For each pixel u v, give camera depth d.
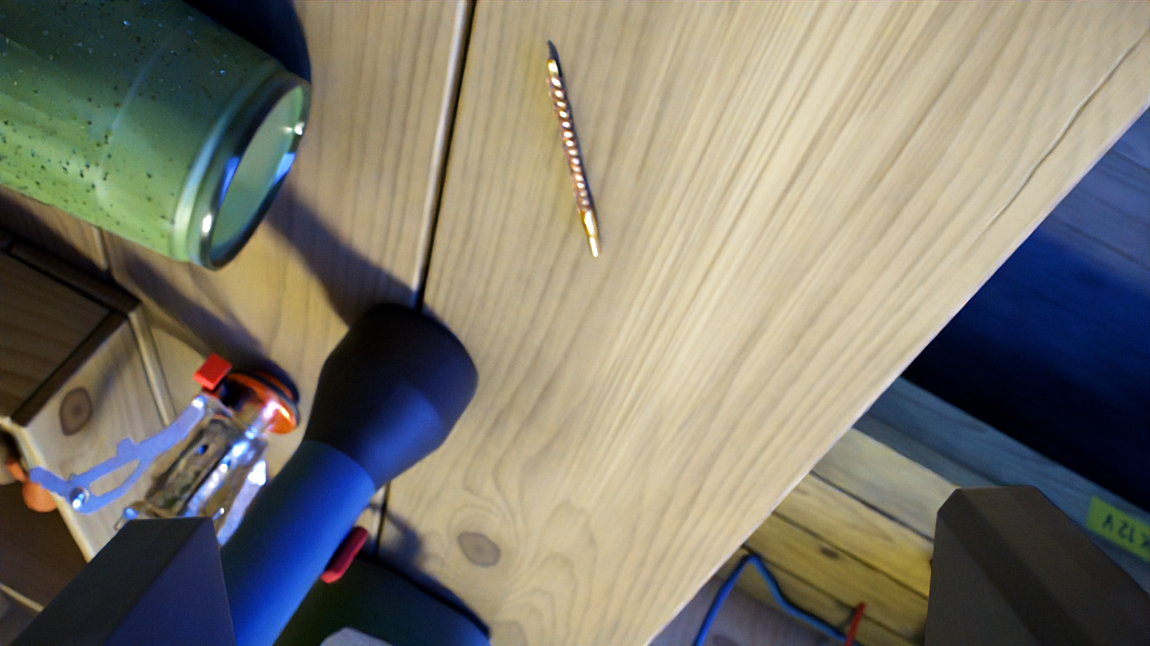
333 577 0.362
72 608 0.084
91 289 0.483
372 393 0.372
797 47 0.239
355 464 0.367
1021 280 1.426
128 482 0.431
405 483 0.504
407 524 0.539
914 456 1.091
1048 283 1.410
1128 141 1.217
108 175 0.282
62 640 0.079
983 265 0.261
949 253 0.263
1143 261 1.322
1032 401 1.578
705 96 0.261
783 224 0.280
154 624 0.087
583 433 0.400
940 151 0.243
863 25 0.228
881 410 1.125
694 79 0.258
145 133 0.278
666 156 0.281
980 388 1.605
